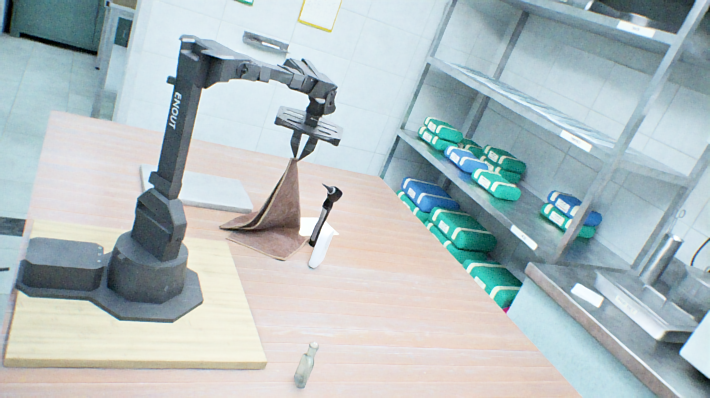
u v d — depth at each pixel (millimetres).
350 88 2565
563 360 1458
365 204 1812
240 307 1043
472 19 2633
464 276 1580
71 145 1436
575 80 2321
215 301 1033
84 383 784
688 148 1869
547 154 2392
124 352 839
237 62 848
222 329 968
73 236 1056
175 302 974
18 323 816
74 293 902
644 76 2049
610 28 1739
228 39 2254
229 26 2231
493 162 2445
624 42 2078
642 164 1693
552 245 1858
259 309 1090
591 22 1794
